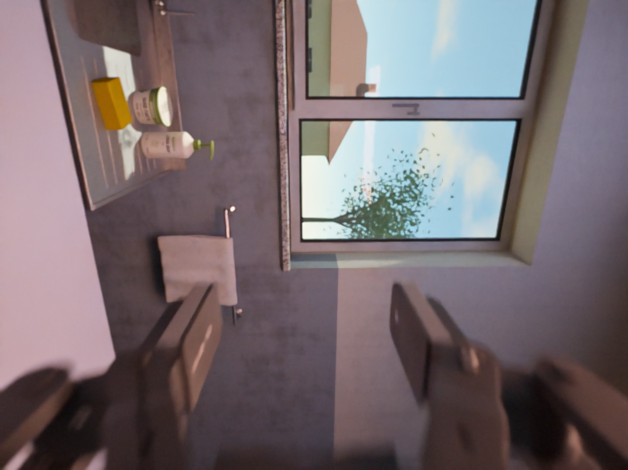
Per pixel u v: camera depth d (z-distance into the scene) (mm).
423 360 95
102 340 799
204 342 109
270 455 62
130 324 1541
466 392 73
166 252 1347
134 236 1410
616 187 1389
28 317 586
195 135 1289
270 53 1207
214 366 1624
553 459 80
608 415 68
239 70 1222
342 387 1680
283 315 1544
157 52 1186
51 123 642
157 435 58
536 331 1601
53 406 73
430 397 94
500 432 58
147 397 72
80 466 81
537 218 1449
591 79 1258
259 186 1356
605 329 1606
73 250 701
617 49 1228
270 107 1264
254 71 1224
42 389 74
